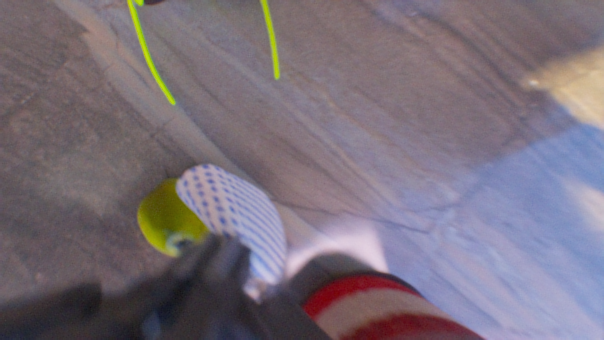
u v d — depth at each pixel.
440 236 0.295
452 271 0.290
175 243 0.207
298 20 0.319
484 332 0.283
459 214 0.300
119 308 0.062
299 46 0.314
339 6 0.327
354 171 0.297
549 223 0.308
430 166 0.306
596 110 0.336
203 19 0.309
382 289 0.230
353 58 0.318
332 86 0.310
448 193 0.303
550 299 0.294
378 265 0.284
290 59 0.311
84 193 0.270
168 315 0.072
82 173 0.273
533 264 0.299
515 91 0.330
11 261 0.255
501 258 0.297
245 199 0.153
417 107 0.316
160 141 0.284
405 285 0.273
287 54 0.312
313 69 0.312
